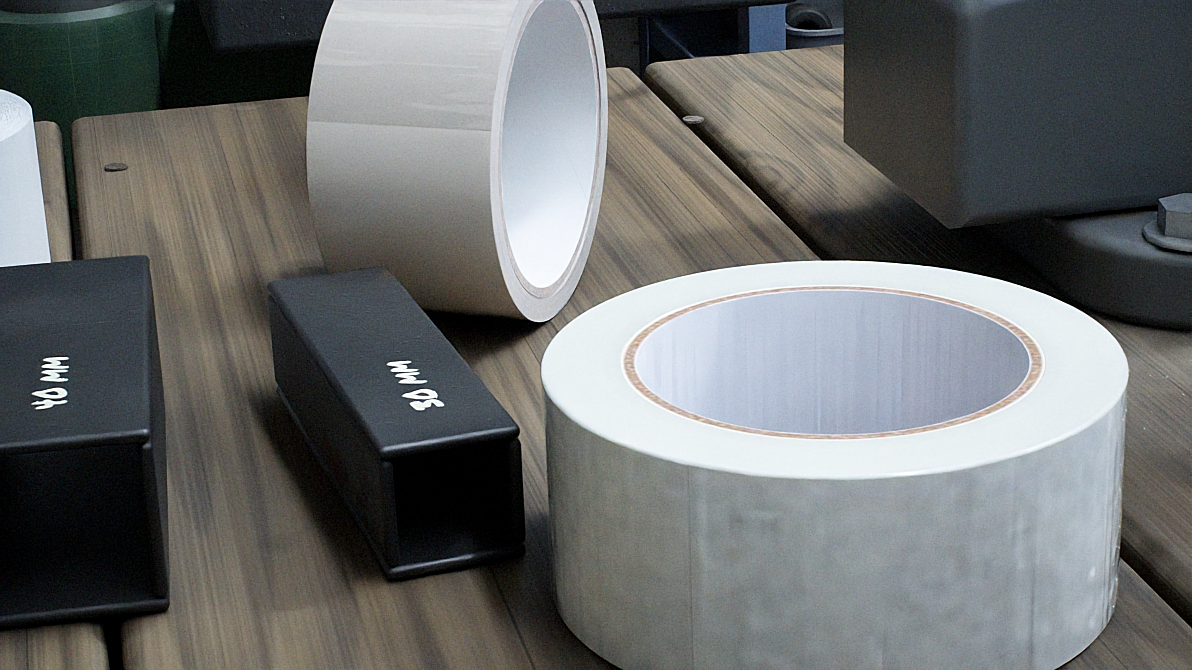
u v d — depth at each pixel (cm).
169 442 55.9
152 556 47.2
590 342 47.7
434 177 57.6
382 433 48.2
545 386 45.7
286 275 66.6
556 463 45.4
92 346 50.6
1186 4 60.1
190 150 78.6
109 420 46.7
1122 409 44.6
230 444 55.6
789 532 41.8
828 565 41.9
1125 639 45.4
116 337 51.0
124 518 51.2
